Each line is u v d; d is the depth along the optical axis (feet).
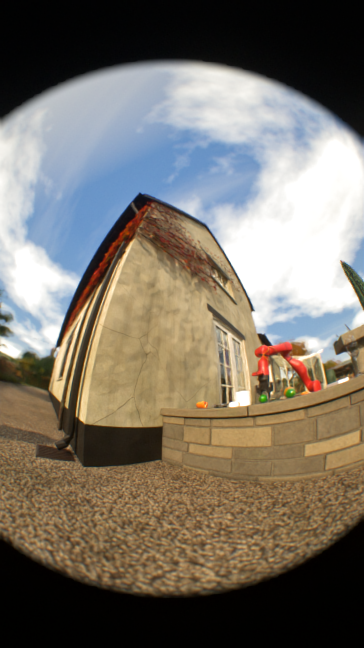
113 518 0.684
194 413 2.972
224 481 1.704
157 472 2.241
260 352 2.935
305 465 1.076
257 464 1.648
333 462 0.735
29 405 5.969
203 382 5.489
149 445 3.065
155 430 3.368
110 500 1.042
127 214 8.543
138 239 5.664
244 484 1.450
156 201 8.491
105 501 0.989
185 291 6.820
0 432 1.413
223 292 11.102
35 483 0.730
